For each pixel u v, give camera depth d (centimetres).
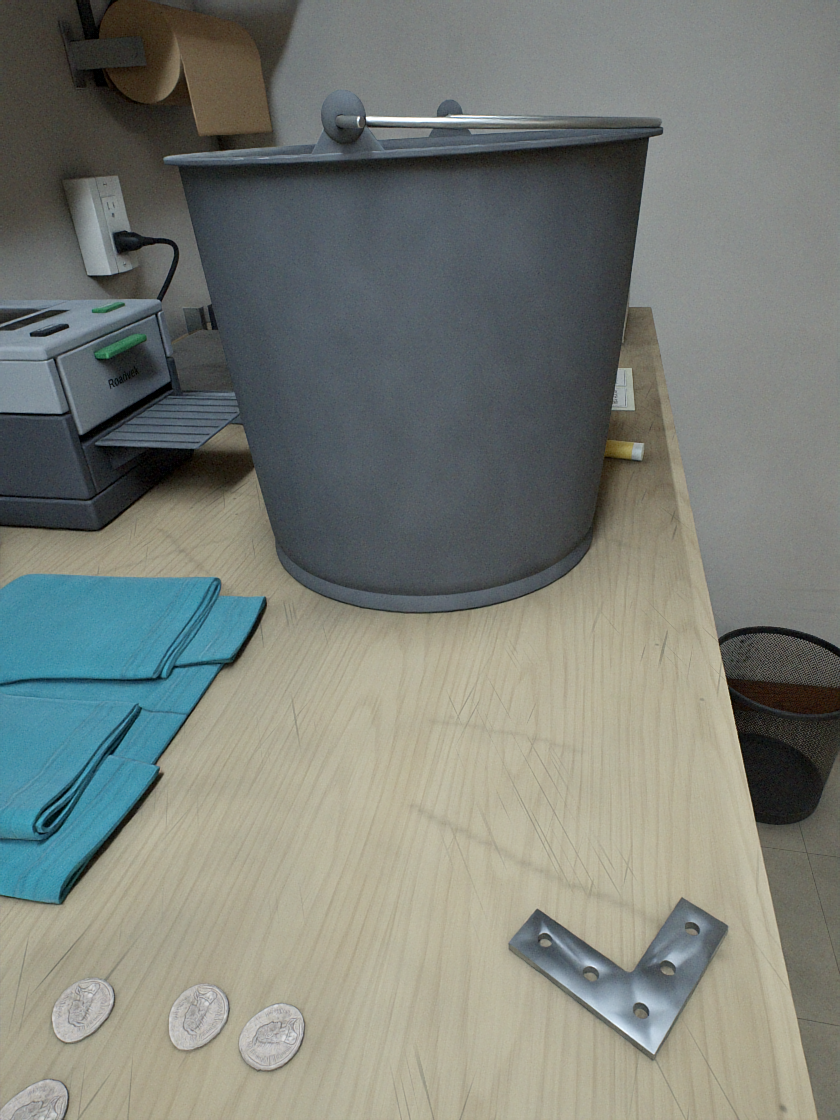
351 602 49.9
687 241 124.8
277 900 31.3
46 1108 25.0
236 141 131.7
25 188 89.4
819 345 128.6
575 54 115.4
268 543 58.5
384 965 28.6
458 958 28.7
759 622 157.4
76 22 96.5
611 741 38.1
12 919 31.2
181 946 29.8
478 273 37.4
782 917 125.5
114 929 30.6
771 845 137.6
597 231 39.6
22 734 38.7
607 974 27.5
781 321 127.9
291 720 40.7
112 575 55.5
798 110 113.3
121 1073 25.9
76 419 58.0
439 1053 25.9
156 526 62.1
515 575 48.8
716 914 29.7
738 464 141.6
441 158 34.4
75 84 96.5
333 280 37.8
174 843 34.1
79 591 50.5
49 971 29.2
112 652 44.5
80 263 99.4
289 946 29.5
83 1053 26.5
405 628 47.6
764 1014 26.4
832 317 126.1
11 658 44.8
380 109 124.6
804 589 151.6
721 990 27.2
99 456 60.8
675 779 35.8
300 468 45.7
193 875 32.6
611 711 40.0
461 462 42.9
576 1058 25.5
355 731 39.7
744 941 28.7
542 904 30.5
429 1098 24.7
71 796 35.1
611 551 54.7
